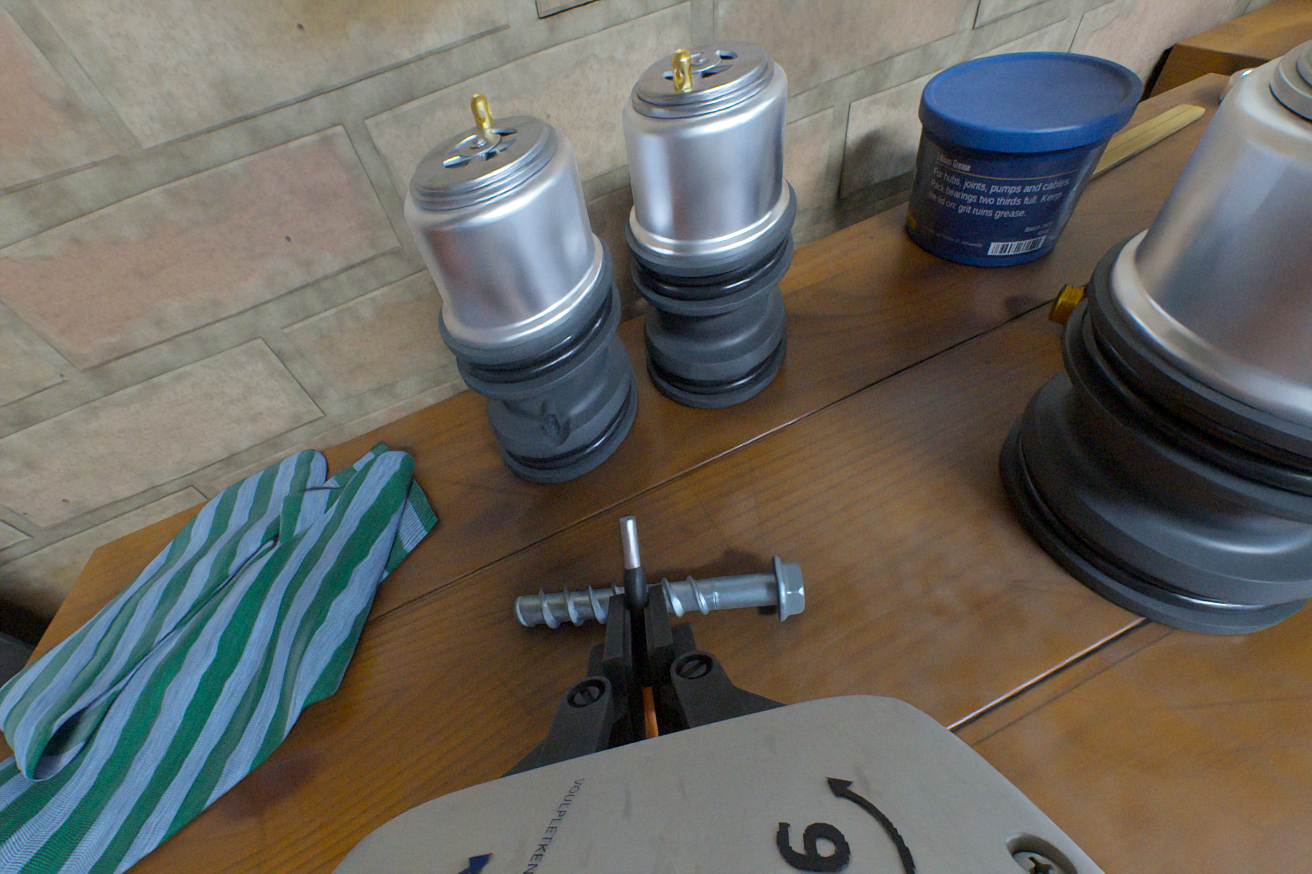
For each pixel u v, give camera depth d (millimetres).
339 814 160
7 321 246
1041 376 213
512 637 186
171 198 238
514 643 185
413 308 311
